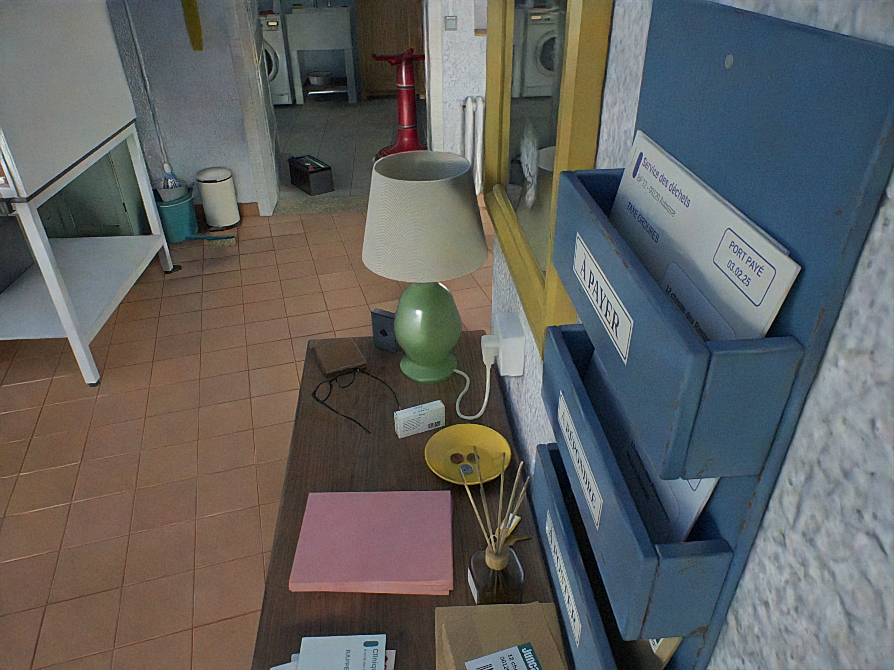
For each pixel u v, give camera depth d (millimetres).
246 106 3858
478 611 793
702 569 397
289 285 3425
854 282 292
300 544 957
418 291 1250
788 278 309
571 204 499
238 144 3985
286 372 2766
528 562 960
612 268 410
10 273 2964
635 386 381
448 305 1261
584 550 646
